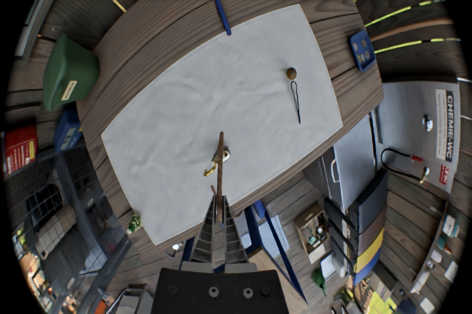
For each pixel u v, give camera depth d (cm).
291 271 65.1
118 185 31.9
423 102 29.2
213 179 34.2
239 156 33.9
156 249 36.0
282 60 31.4
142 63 28.0
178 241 36.1
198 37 28.7
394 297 62.4
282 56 31.2
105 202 77.4
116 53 26.3
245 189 35.4
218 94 31.3
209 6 27.6
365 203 74.8
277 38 30.4
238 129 33.0
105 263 46.0
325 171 91.4
